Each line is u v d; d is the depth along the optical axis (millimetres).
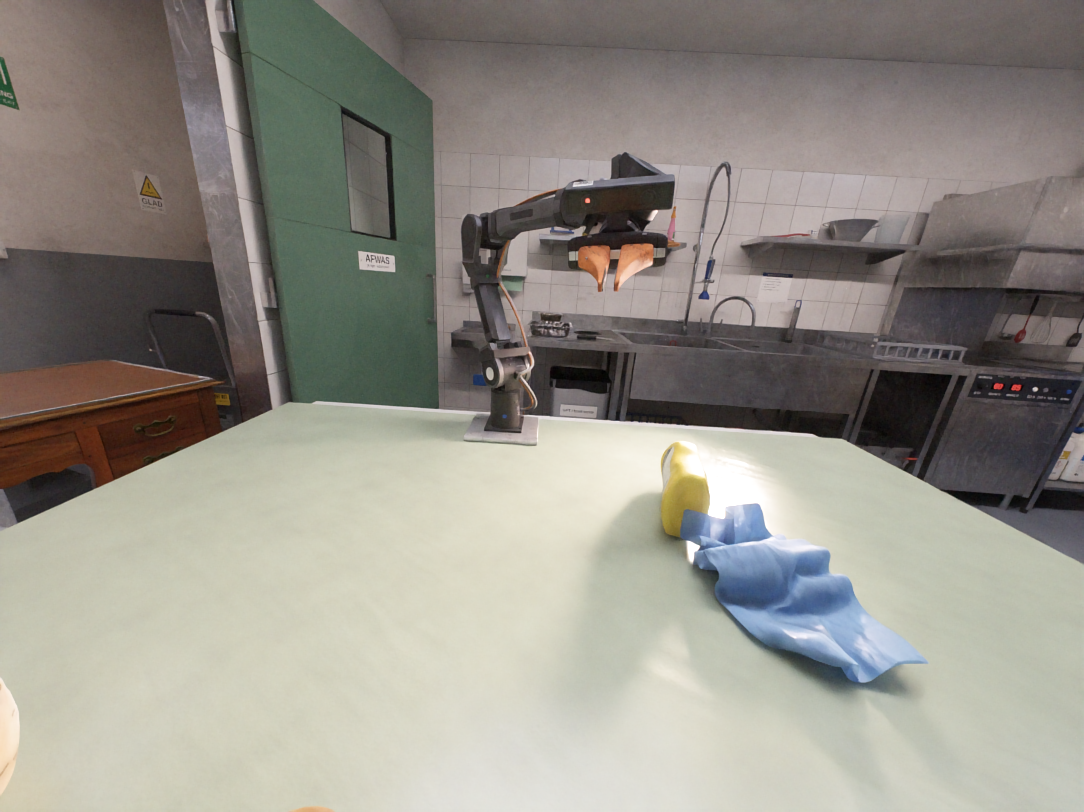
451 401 3051
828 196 2486
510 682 306
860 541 519
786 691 313
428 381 2306
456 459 681
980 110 2308
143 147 2073
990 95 2283
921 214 2492
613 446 782
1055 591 447
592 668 322
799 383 2160
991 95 2283
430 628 349
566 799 238
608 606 386
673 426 932
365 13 1899
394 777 244
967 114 2317
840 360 2104
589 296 2751
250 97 1169
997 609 414
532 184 2547
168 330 2280
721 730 282
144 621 338
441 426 830
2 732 217
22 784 229
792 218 2535
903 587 438
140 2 2009
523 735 271
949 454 2261
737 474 693
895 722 295
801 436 910
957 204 2233
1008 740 287
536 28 2171
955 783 259
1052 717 306
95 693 280
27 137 1625
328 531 471
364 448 701
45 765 239
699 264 2650
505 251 763
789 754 269
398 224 1848
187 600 362
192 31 1095
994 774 265
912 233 2528
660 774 254
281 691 289
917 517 588
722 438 865
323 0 1578
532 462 688
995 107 2300
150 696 280
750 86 2326
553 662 325
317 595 377
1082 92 2258
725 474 690
